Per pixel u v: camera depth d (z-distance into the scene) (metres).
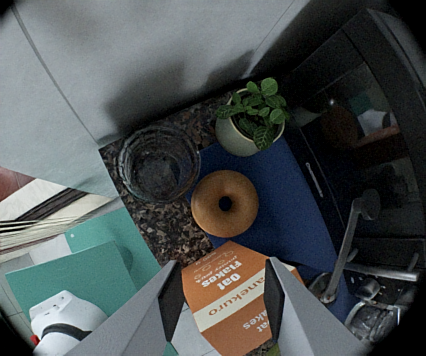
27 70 0.109
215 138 0.347
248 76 0.386
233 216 0.292
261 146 0.277
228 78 0.350
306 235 0.355
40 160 0.247
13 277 0.340
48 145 0.228
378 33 0.130
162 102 0.314
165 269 0.087
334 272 0.205
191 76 0.278
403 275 0.160
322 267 0.353
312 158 0.314
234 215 0.293
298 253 0.346
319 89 0.242
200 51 0.225
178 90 0.302
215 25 0.186
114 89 0.211
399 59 0.125
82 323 0.304
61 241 1.026
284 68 0.435
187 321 1.101
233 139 0.300
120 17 0.121
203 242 0.316
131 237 1.117
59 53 0.118
